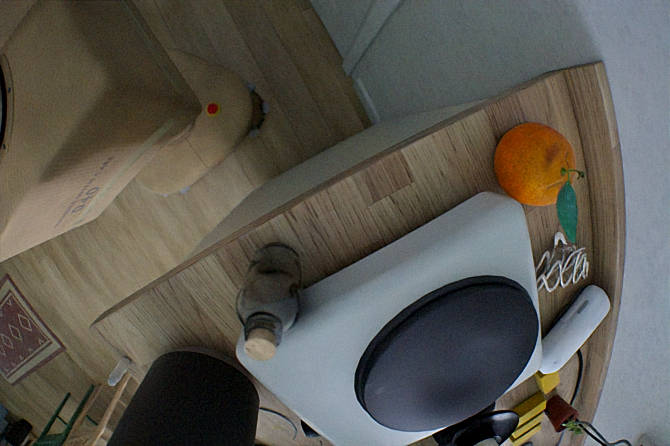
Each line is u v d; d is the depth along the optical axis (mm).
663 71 111
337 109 1034
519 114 206
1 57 147
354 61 818
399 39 506
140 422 133
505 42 265
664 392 178
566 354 245
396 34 504
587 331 241
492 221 163
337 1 687
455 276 167
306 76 985
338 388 182
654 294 192
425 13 372
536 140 161
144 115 287
